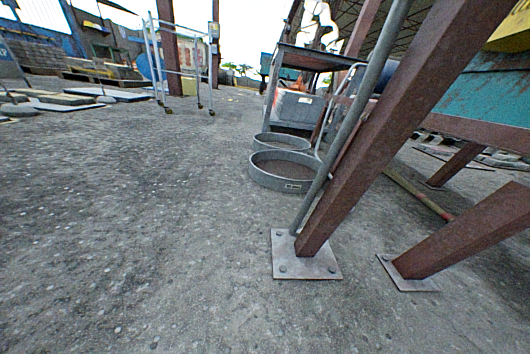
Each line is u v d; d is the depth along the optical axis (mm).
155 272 406
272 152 1065
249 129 1712
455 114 610
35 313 313
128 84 2899
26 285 347
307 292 419
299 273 451
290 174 970
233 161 1006
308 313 380
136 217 540
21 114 1108
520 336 404
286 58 1778
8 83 1873
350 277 471
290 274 445
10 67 2154
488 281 529
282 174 955
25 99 1330
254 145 1216
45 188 589
